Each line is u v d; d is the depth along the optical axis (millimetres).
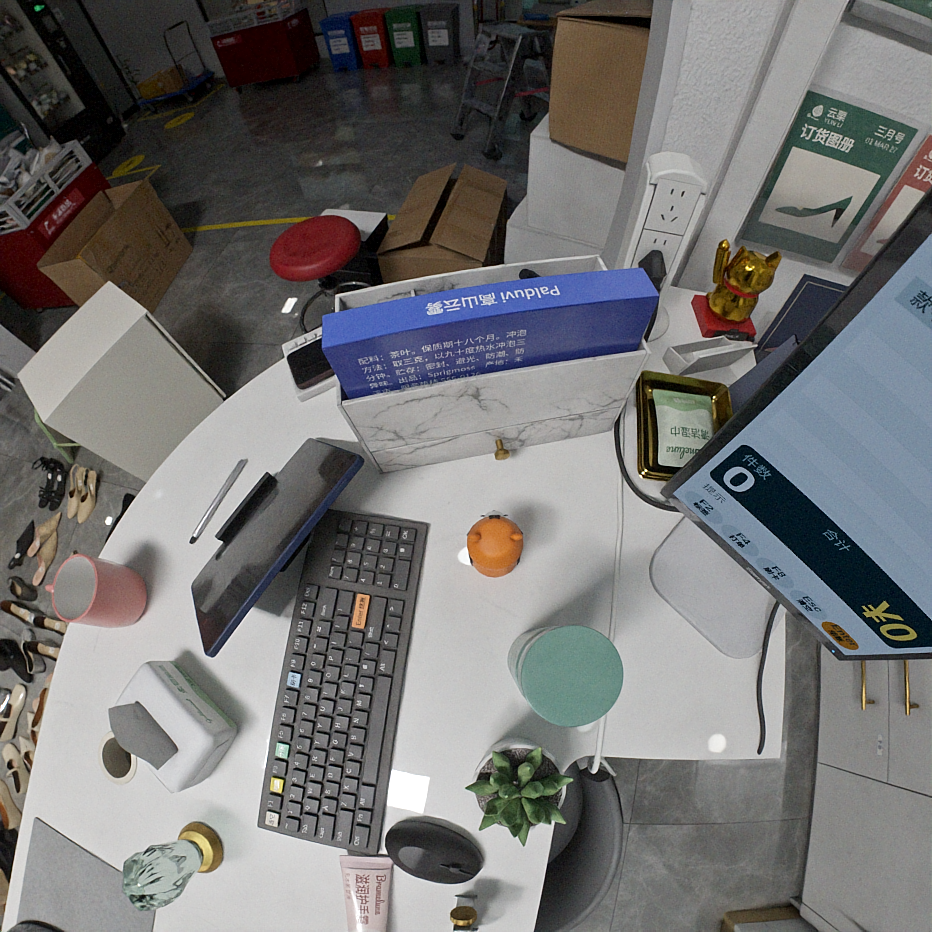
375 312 323
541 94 2296
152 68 3523
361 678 410
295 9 3022
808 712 1076
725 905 843
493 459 527
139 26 3022
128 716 336
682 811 994
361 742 386
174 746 342
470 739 395
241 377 1723
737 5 342
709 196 566
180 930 290
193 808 357
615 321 344
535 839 346
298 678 404
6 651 1199
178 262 2083
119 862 319
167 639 442
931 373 138
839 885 675
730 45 391
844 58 350
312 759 370
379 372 353
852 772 806
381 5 3046
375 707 398
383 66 3428
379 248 1534
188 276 2072
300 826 342
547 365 377
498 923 307
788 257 682
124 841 332
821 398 199
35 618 1206
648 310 336
